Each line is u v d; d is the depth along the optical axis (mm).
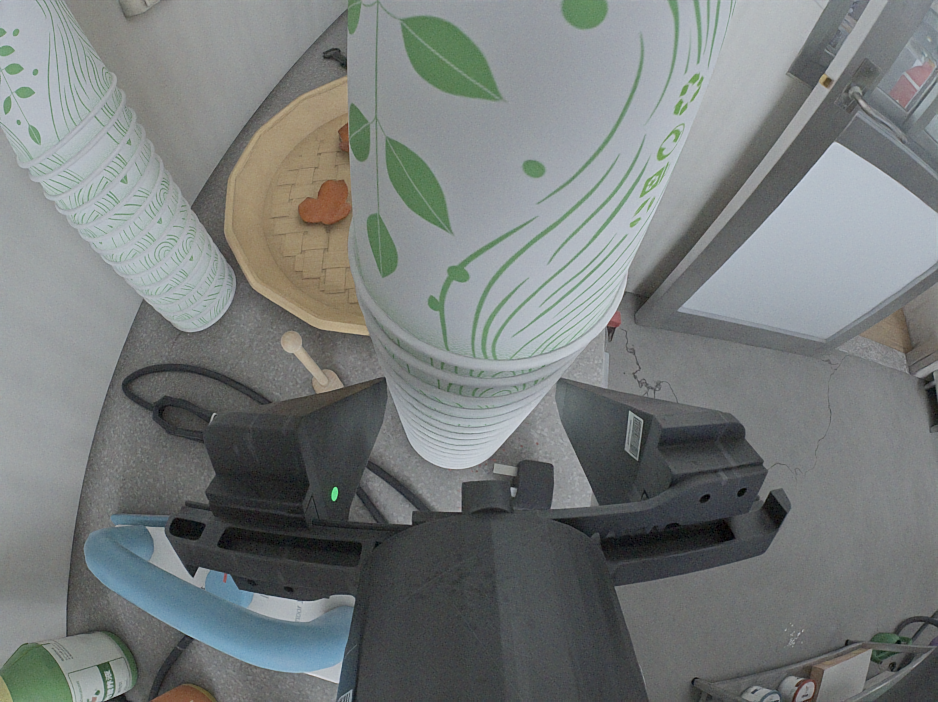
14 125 101
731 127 718
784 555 1057
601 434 132
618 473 120
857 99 414
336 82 423
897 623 893
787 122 648
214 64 340
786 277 977
